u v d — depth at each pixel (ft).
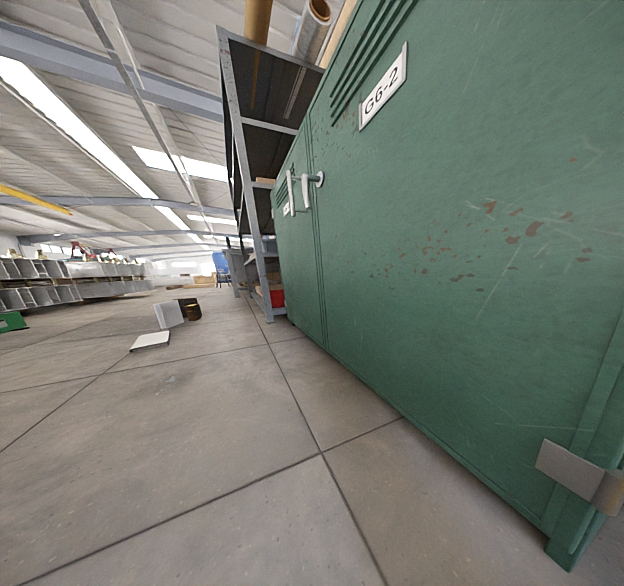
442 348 0.726
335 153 1.101
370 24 0.733
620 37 0.320
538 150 0.423
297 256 2.081
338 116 1.004
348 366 1.462
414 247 0.751
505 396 0.569
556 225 0.420
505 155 0.471
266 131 2.910
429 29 0.565
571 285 0.417
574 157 0.383
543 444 0.506
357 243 1.076
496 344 0.565
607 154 0.351
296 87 3.142
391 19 0.653
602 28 0.332
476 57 0.485
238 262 7.154
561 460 0.480
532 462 0.541
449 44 0.529
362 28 0.774
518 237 0.478
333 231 1.289
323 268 1.542
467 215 0.569
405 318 0.863
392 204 0.807
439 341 0.731
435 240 0.670
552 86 0.390
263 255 3.137
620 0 0.315
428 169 0.645
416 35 0.600
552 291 0.444
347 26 0.842
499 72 0.454
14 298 4.881
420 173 0.673
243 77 2.946
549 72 0.390
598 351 0.402
